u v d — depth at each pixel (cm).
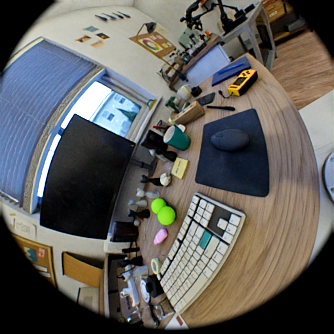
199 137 29.8
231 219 9.3
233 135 15.2
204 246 9.3
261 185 9.2
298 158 5.2
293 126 6.6
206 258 7.4
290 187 5.1
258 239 5.1
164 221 18.1
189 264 8.2
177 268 8.6
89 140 23.0
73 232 12.1
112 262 25.3
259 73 14.4
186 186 24.7
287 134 7.5
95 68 36.9
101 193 23.4
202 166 23.0
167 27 85.8
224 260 5.8
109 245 23.7
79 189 18.5
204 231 11.5
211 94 32.5
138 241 28.2
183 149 33.0
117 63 45.4
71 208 14.8
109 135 27.8
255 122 14.0
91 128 23.5
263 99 13.0
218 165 18.9
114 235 23.7
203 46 33.3
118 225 30.1
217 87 31.7
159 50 71.4
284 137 8.0
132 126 66.3
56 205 11.4
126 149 31.5
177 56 74.9
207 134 26.6
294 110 6.5
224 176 16.3
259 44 51.6
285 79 33.0
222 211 11.8
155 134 44.6
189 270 7.2
